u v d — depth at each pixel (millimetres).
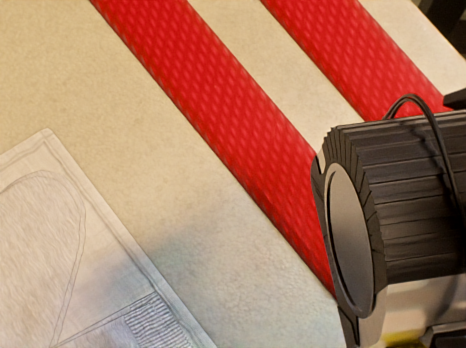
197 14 641
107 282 599
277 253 605
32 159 617
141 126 624
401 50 635
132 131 623
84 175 615
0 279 595
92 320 593
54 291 593
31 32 639
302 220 608
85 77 632
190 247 605
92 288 598
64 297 593
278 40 638
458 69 634
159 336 587
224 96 627
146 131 623
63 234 601
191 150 620
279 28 640
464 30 1283
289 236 606
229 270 602
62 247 599
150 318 589
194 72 631
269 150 619
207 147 621
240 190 614
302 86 631
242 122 623
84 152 620
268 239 607
